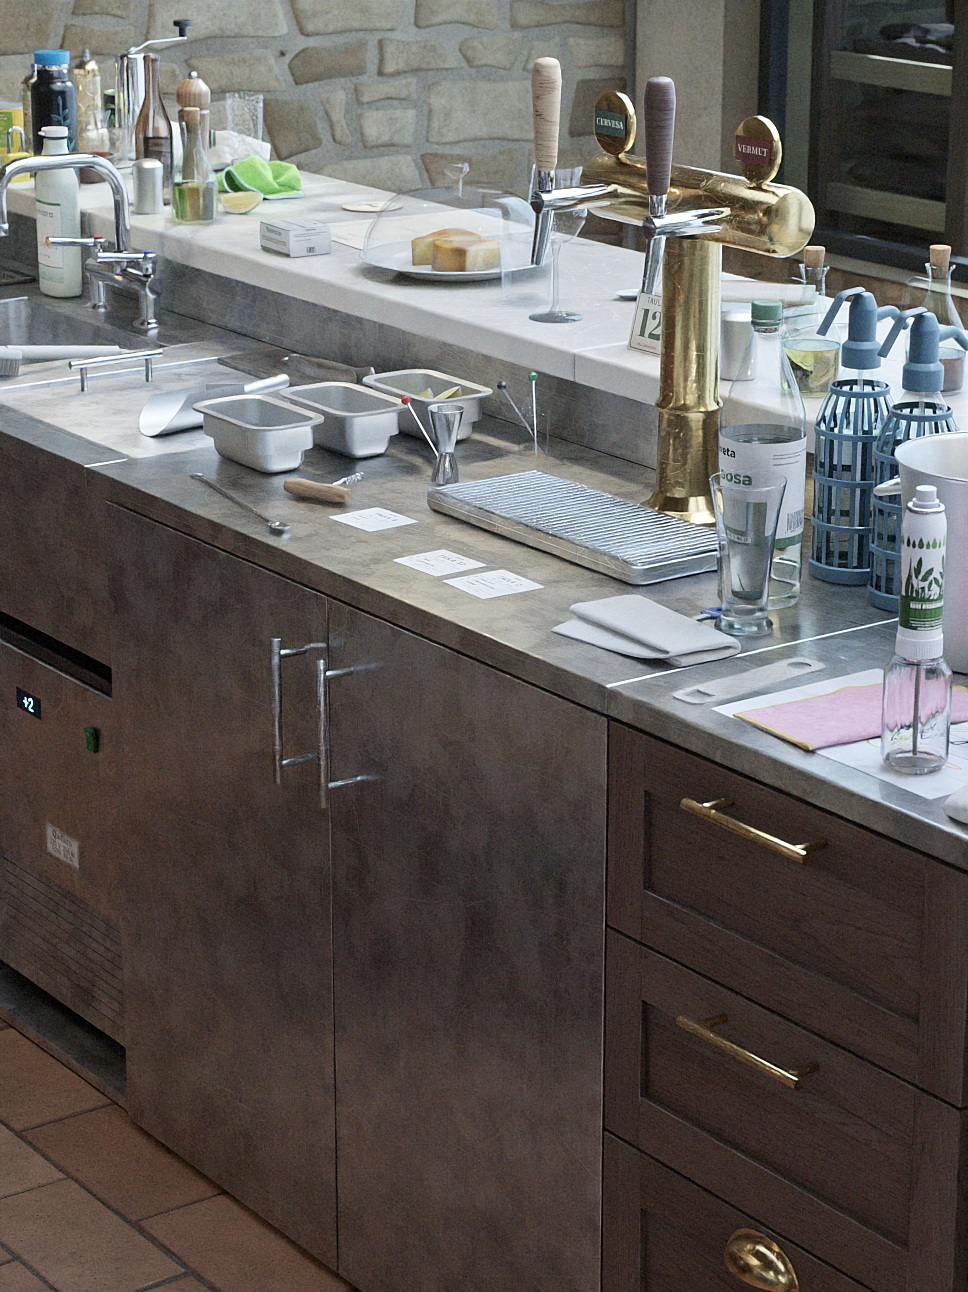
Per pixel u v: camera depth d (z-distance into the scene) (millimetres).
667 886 2962
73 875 4143
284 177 4886
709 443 3509
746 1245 2920
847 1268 2825
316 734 3438
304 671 3435
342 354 4296
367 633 3312
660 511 3492
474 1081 3295
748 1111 2919
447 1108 3349
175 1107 3886
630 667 3023
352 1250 3577
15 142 5111
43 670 4108
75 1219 3770
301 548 3427
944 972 2643
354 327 4259
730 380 3638
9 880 4308
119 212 4573
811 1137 2847
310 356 4268
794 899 2806
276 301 4415
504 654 3102
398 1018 3401
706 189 3385
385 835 3355
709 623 3160
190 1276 3640
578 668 3019
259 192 4712
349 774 3395
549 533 3402
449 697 3202
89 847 4089
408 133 6567
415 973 3355
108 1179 3869
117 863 4029
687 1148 2997
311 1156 3618
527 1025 3191
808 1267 2873
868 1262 2799
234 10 6244
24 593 4022
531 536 3421
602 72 6835
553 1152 3193
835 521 3277
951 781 2714
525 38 6691
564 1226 3200
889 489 3054
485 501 3528
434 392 3970
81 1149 3945
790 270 6569
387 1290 3527
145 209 4718
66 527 3890
